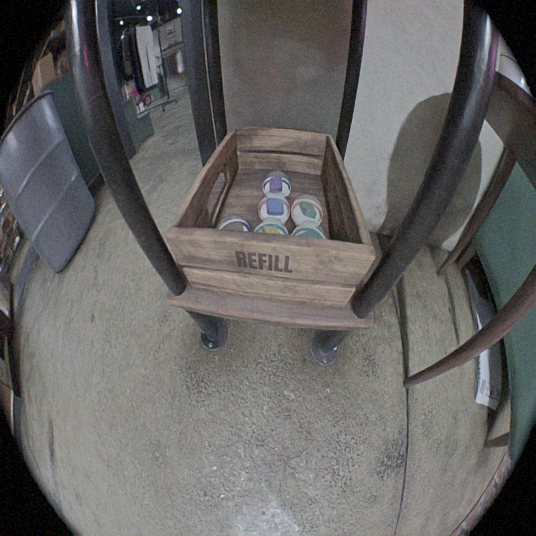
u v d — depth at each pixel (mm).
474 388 200
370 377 307
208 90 293
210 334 329
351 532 114
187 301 211
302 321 200
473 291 361
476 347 111
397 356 322
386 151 338
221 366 329
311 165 334
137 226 125
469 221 366
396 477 167
